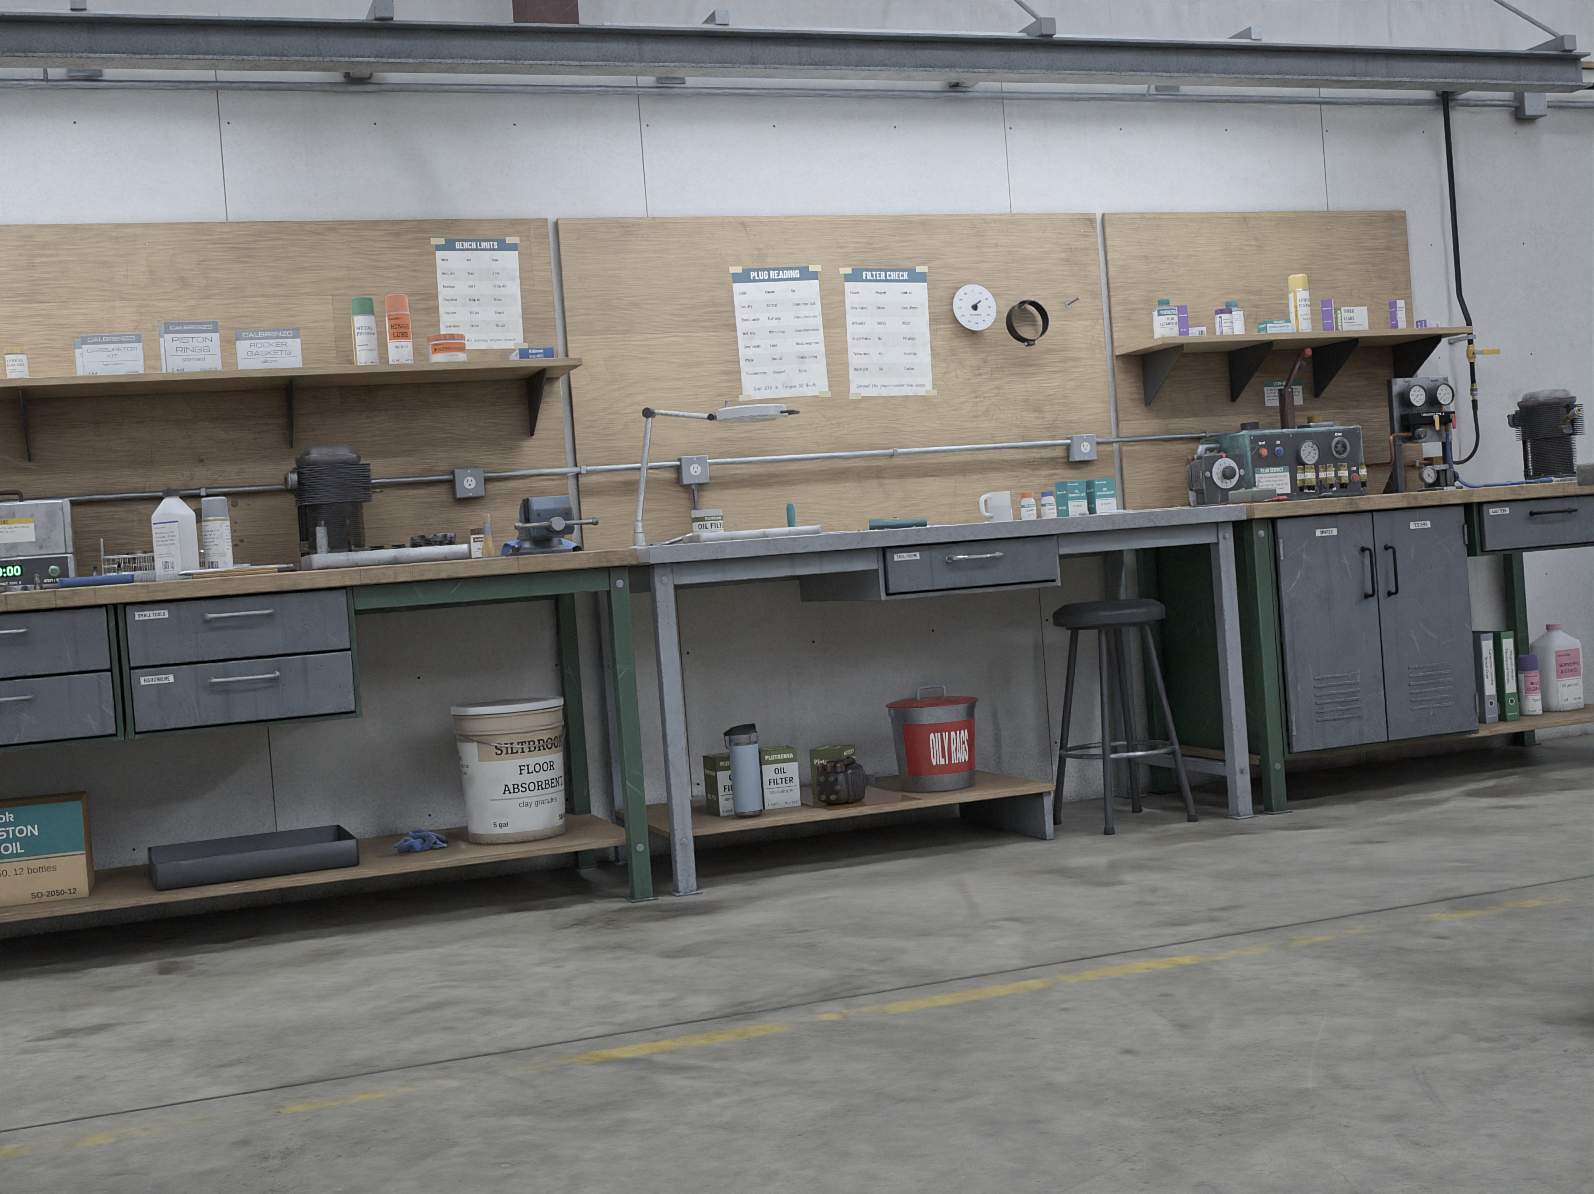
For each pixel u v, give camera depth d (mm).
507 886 5247
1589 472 3256
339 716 4601
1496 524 5757
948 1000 3530
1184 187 6242
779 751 5265
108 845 5090
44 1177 2835
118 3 5375
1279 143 6369
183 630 4459
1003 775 5624
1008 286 5996
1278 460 5922
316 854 4717
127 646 4438
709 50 5104
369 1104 3111
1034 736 6037
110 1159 2904
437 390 5380
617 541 5556
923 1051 3182
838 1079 3051
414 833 5031
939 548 5124
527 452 5467
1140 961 3731
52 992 4235
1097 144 6133
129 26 4600
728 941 4243
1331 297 6410
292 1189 2691
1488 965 3475
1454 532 5703
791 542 4952
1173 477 6194
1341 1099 2740
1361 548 5586
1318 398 6388
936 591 5159
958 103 5964
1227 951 3759
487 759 4947
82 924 5066
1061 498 5885
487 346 5429
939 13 6247
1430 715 5668
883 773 5859
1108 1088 2886
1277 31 6696
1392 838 4928
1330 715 5547
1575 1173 2360
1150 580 6103
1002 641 6002
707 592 5670
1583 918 3805
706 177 5679
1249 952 3735
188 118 5175
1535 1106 2637
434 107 5403
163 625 4444
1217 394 6254
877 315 5842
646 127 5617
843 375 5802
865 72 5232
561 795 5055
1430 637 5670
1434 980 3395
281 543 5230
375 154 5345
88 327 5063
